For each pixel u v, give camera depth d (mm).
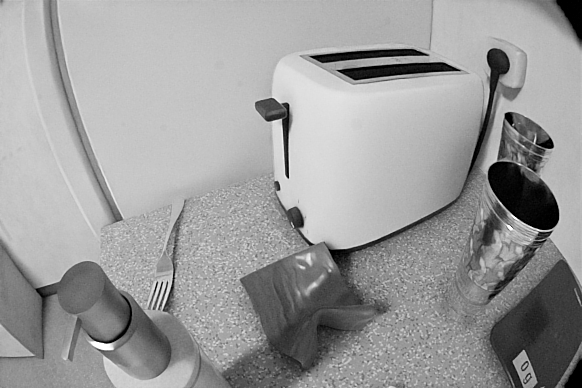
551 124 280
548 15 176
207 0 305
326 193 293
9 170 855
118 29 281
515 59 273
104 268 351
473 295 235
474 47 377
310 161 286
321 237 333
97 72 301
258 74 396
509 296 275
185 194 465
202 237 387
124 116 352
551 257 298
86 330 90
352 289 318
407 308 292
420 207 347
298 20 365
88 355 1072
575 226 262
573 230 268
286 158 330
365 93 235
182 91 368
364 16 392
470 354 236
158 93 355
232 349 274
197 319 300
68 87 300
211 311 307
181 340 138
